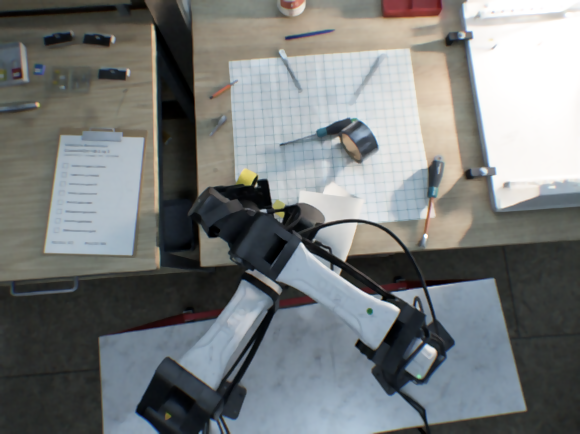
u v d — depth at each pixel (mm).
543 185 827
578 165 995
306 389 927
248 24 1095
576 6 1027
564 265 1821
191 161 1693
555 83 1034
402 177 1014
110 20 1078
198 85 1064
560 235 986
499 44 1055
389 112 1046
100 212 980
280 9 1080
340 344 944
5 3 991
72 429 1714
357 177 1015
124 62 1056
